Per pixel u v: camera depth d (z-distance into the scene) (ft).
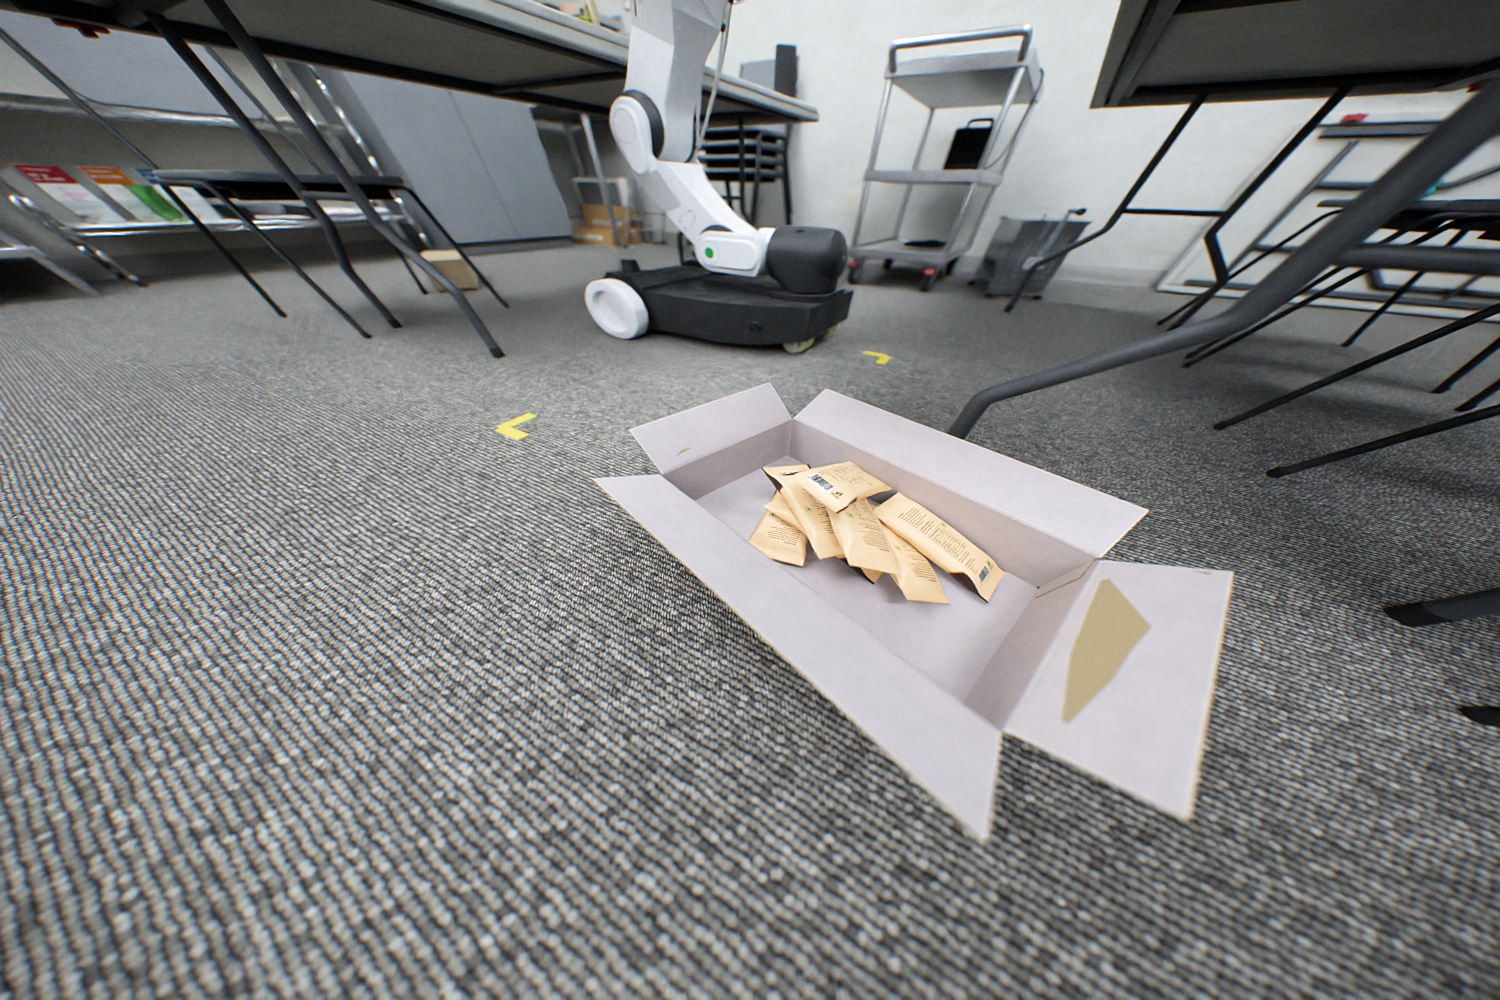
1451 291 4.741
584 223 10.360
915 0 5.233
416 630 1.223
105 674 1.096
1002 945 0.732
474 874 0.793
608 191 8.945
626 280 3.249
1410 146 4.324
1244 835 0.866
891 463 1.537
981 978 0.700
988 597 1.316
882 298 5.251
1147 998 0.686
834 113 6.516
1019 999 0.683
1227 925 0.757
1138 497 1.844
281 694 1.063
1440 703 1.105
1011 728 0.773
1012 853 0.834
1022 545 1.327
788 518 1.477
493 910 0.754
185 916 0.740
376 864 0.802
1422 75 2.557
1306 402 2.767
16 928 0.725
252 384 2.661
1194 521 1.713
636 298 3.227
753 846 0.835
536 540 1.543
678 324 3.348
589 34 2.358
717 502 1.741
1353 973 0.713
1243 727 1.044
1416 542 1.634
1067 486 1.267
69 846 0.814
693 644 1.203
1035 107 5.446
